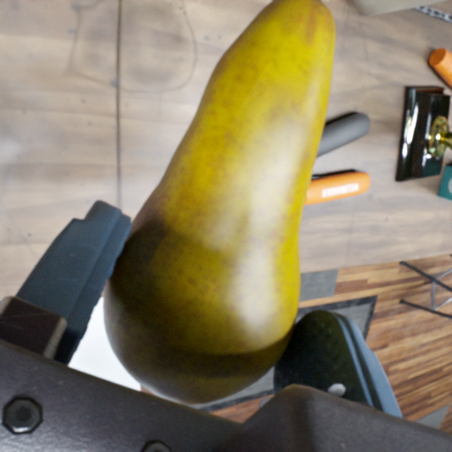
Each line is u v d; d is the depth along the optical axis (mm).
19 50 247
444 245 536
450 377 2748
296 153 90
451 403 2969
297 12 84
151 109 300
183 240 93
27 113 264
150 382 106
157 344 97
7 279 300
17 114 262
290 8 85
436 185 480
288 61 84
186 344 95
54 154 282
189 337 95
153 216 99
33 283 62
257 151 87
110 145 297
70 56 263
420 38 385
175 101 306
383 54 373
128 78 285
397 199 458
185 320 94
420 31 382
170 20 282
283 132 87
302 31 84
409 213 477
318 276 1714
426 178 467
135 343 100
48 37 252
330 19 88
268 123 86
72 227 78
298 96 86
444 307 2296
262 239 93
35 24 245
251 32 87
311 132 90
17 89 255
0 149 265
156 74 292
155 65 290
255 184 89
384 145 417
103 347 425
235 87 86
